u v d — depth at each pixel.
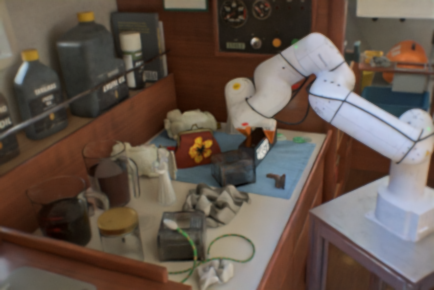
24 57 1.113
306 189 1.132
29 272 0.756
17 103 1.218
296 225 1.173
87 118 1.300
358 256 1.036
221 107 1.597
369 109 0.891
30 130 1.158
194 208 1.071
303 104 1.476
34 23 1.251
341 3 1.288
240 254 0.938
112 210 0.913
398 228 1.033
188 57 1.561
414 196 1.026
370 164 2.929
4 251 0.840
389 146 0.895
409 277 0.918
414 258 0.968
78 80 1.250
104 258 0.772
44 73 1.147
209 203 1.047
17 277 0.747
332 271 2.109
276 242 0.968
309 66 1.000
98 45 1.232
